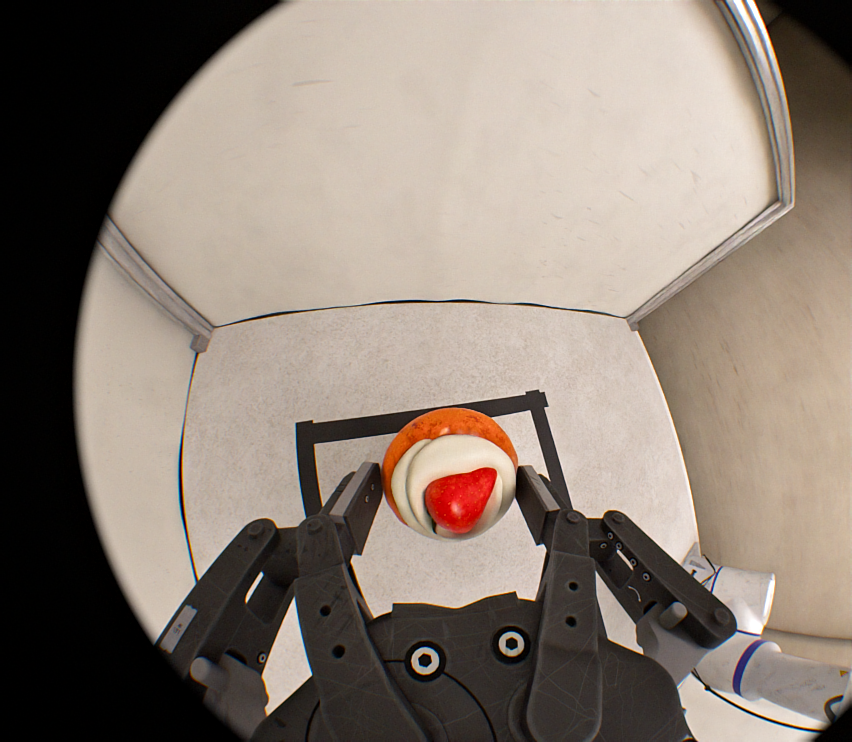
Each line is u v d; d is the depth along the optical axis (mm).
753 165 149
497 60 67
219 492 109
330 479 224
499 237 312
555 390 465
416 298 390
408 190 186
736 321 549
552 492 88
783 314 391
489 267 374
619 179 227
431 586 228
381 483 81
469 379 387
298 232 153
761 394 496
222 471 123
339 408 265
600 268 443
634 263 444
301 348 256
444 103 101
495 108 118
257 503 146
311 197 126
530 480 90
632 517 435
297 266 194
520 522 330
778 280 378
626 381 596
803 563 250
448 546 267
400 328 358
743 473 551
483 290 434
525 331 489
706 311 649
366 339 321
